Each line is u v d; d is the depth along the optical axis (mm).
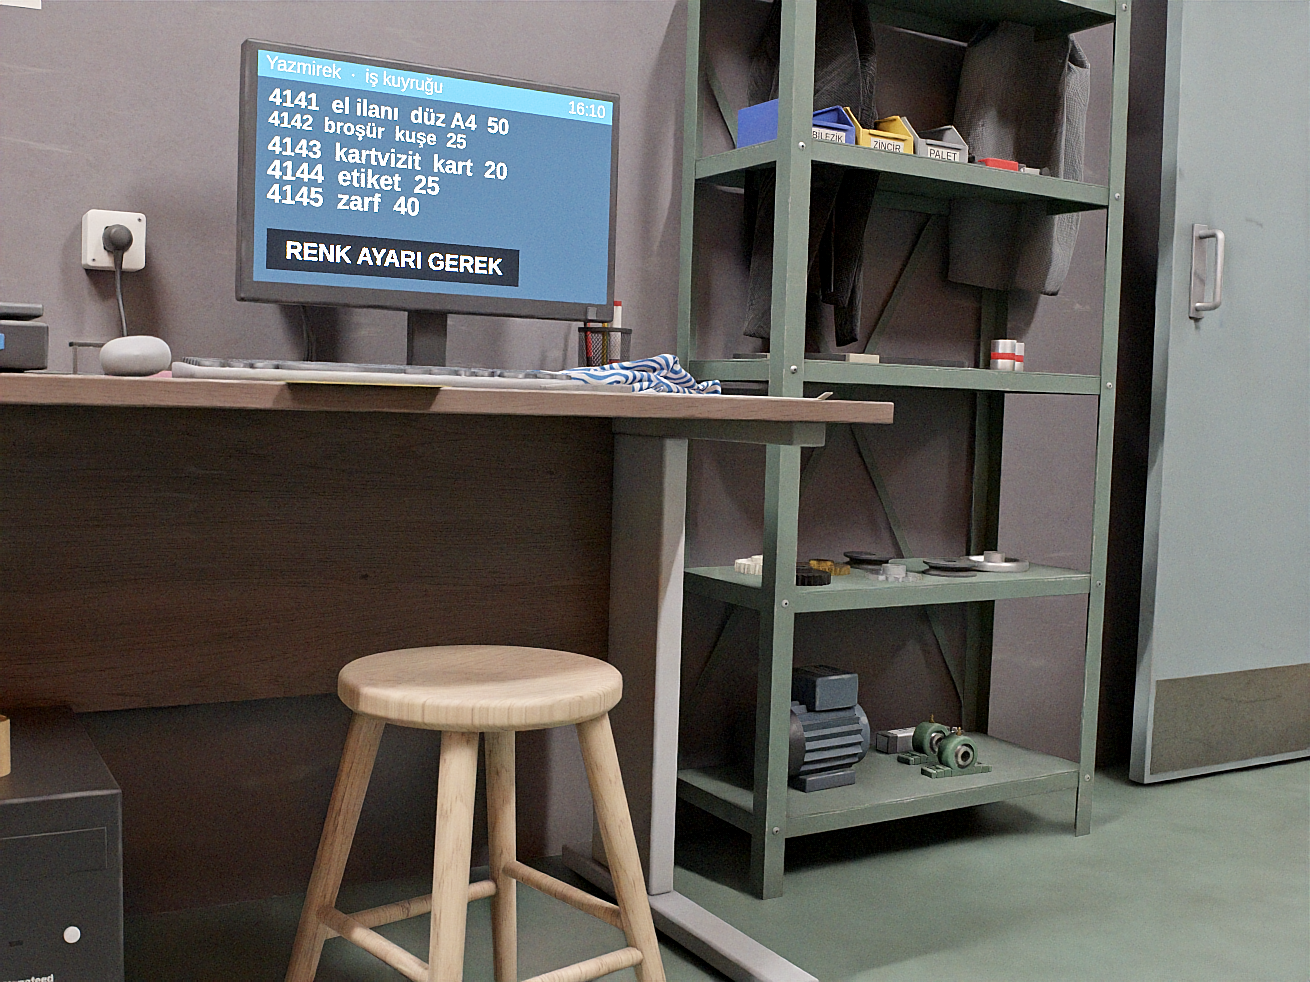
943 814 2447
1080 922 1935
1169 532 2614
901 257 2440
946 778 2249
